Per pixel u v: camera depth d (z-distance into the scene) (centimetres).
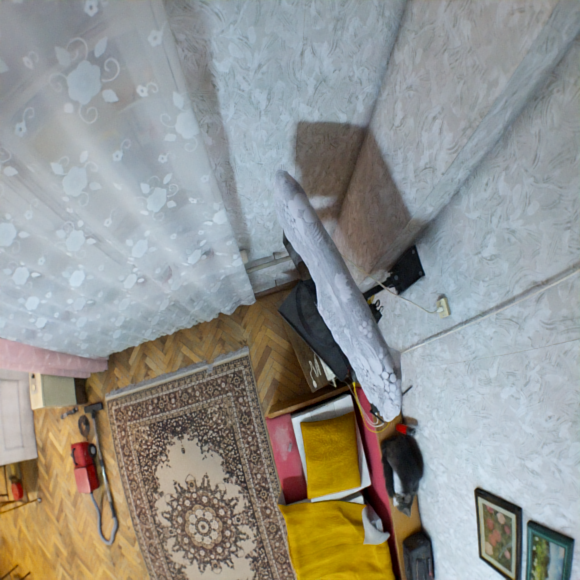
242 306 217.9
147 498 182.4
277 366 208.5
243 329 214.1
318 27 45.5
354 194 107.5
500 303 52.7
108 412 196.3
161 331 179.1
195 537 177.2
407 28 43.7
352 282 57.3
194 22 37.3
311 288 83.6
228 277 134.1
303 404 151.6
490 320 57.5
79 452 169.4
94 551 166.3
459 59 34.0
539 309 39.8
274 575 171.6
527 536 39.1
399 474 107.9
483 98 32.5
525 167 35.9
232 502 185.1
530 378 44.1
